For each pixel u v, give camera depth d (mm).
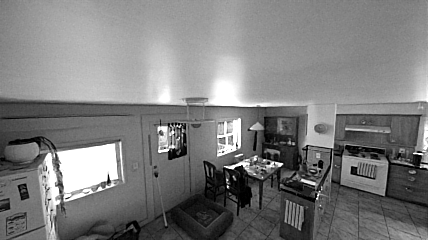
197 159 3433
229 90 814
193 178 3361
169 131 2837
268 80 550
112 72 408
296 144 5002
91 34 207
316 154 3217
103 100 1397
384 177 3270
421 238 2276
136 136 2443
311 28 199
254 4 152
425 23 191
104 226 2030
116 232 2145
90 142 2023
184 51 270
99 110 2070
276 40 232
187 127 3174
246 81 564
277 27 196
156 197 2766
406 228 2467
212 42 236
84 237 1794
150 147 2604
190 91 833
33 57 289
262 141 5798
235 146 4528
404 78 548
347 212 2867
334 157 3926
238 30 202
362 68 403
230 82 579
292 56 304
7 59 298
